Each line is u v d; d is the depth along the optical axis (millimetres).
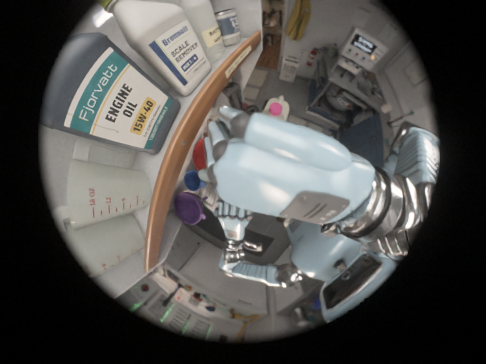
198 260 720
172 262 516
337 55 752
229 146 54
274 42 2285
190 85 138
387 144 344
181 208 341
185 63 106
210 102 142
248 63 305
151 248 78
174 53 83
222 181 59
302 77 1635
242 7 110
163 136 129
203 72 145
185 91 140
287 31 847
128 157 137
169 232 210
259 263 931
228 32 146
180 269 476
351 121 1027
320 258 115
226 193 64
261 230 1144
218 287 402
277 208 51
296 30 756
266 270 192
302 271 119
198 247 972
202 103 127
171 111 130
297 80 1705
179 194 337
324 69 1163
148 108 91
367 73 575
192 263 635
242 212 211
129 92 60
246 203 59
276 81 1780
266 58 2061
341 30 413
